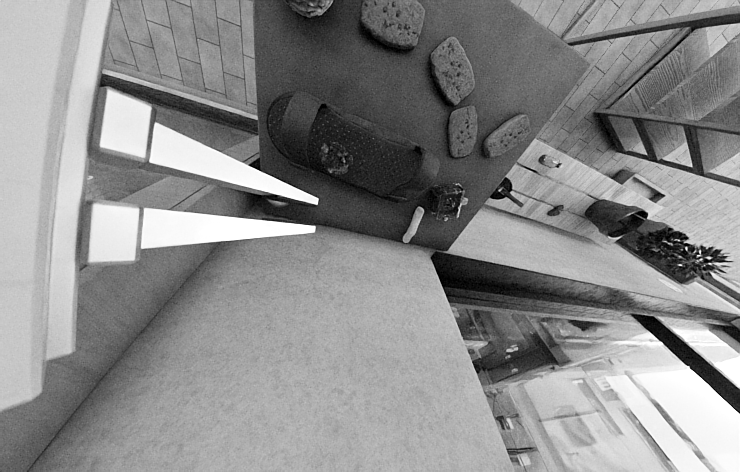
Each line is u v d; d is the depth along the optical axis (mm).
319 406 189
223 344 200
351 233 428
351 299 297
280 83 245
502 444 213
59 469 113
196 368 178
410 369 246
